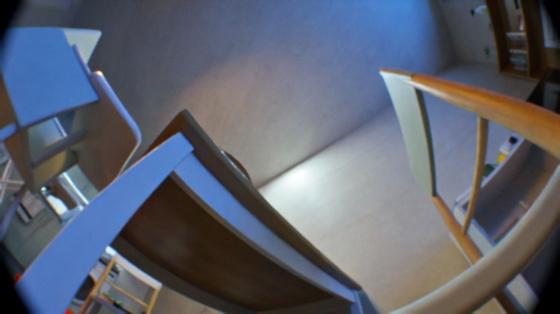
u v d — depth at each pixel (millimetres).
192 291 597
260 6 1407
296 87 1789
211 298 648
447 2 1055
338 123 1964
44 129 240
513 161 341
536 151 280
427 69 1615
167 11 1348
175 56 1595
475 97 104
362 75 1712
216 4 1373
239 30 1516
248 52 1622
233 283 570
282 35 1548
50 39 134
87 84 241
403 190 969
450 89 139
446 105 1180
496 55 752
